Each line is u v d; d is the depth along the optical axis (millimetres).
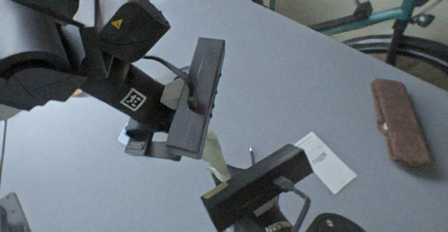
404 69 1396
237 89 731
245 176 246
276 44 823
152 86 269
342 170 589
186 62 796
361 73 744
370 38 1091
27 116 710
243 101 708
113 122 688
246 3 944
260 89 728
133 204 570
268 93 719
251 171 250
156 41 231
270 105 697
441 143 618
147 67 792
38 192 593
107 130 676
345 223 212
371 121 658
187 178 597
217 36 855
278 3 1667
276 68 768
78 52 207
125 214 559
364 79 732
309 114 677
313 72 754
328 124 658
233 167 382
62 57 179
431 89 704
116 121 690
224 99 714
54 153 645
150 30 213
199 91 217
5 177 616
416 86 711
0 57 156
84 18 192
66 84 194
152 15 207
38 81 177
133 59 231
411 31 1246
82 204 574
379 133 639
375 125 651
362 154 611
